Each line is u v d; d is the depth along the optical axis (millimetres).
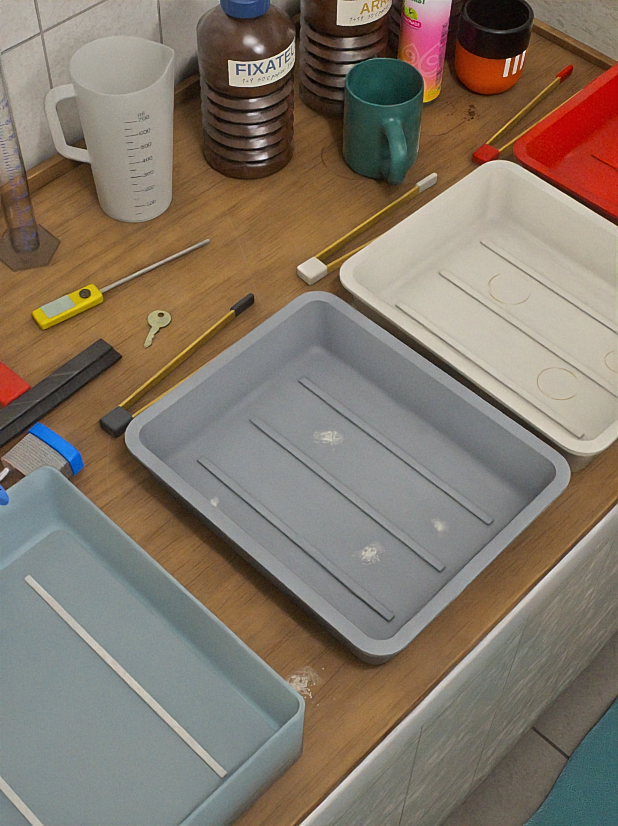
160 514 1040
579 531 1037
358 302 1149
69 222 1262
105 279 1212
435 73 1354
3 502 842
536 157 1287
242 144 1269
